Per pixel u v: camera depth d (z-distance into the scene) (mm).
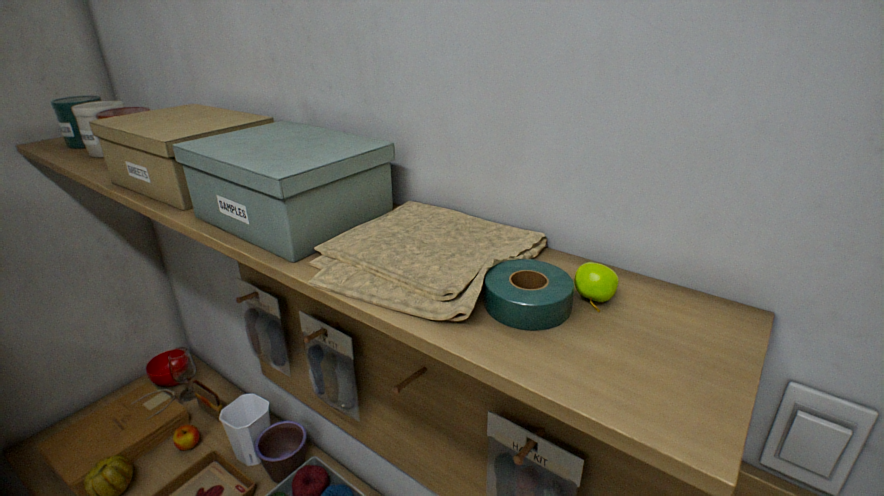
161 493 1126
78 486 1130
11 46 1093
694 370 412
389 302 502
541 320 459
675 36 455
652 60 474
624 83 497
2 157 1128
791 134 428
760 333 456
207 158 625
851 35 382
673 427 357
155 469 1213
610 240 567
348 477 1186
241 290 1103
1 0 1061
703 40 443
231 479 1174
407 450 975
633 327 467
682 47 454
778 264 470
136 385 1483
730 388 392
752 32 419
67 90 1194
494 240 609
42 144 1123
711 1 429
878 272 425
